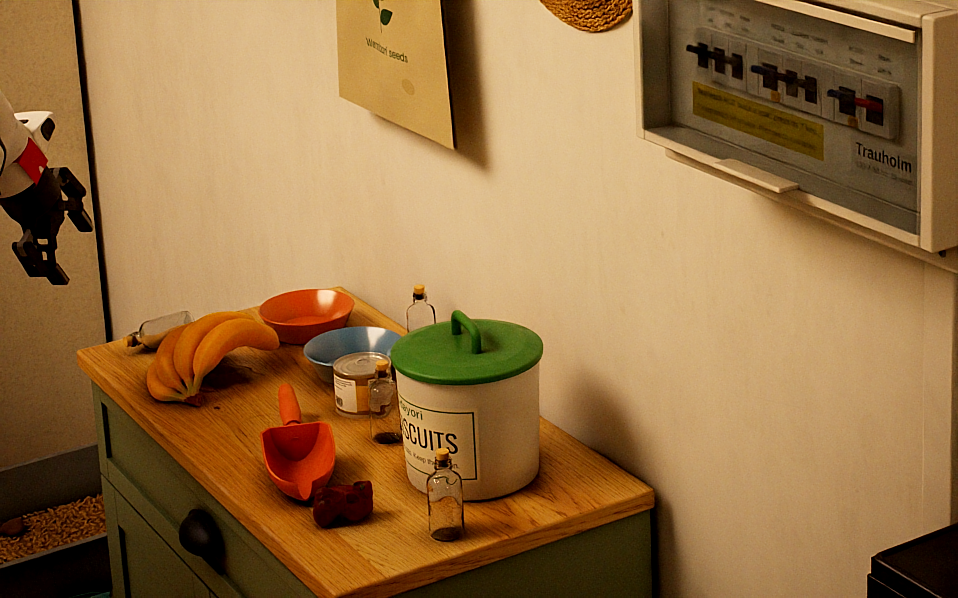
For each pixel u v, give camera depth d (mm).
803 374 2034
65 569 3529
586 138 2325
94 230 3982
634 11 1953
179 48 3447
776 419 2089
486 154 2544
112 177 3890
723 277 2129
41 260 2532
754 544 2164
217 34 3281
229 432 2483
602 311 2360
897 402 1911
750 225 2071
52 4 3846
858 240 1921
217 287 3483
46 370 3986
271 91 3123
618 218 2294
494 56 2483
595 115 2299
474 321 2370
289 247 3167
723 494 2200
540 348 2295
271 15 3072
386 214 2833
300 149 3062
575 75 2323
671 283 2220
